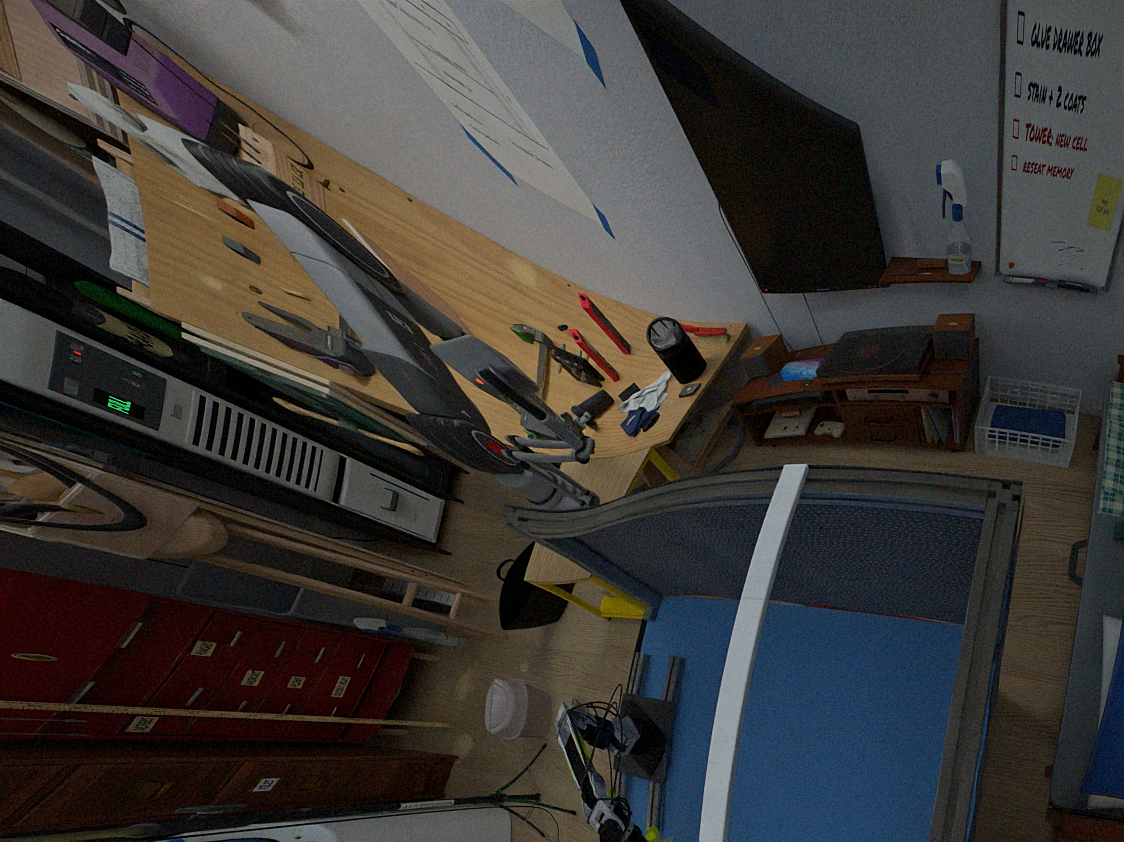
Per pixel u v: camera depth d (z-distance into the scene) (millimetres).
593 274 1496
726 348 1525
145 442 1940
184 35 1503
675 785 1427
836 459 2359
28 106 1662
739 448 2348
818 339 1799
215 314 1505
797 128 1015
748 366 1654
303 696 2078
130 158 1539
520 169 1353
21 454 1637
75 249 2098
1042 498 2344
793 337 1725
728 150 1080
